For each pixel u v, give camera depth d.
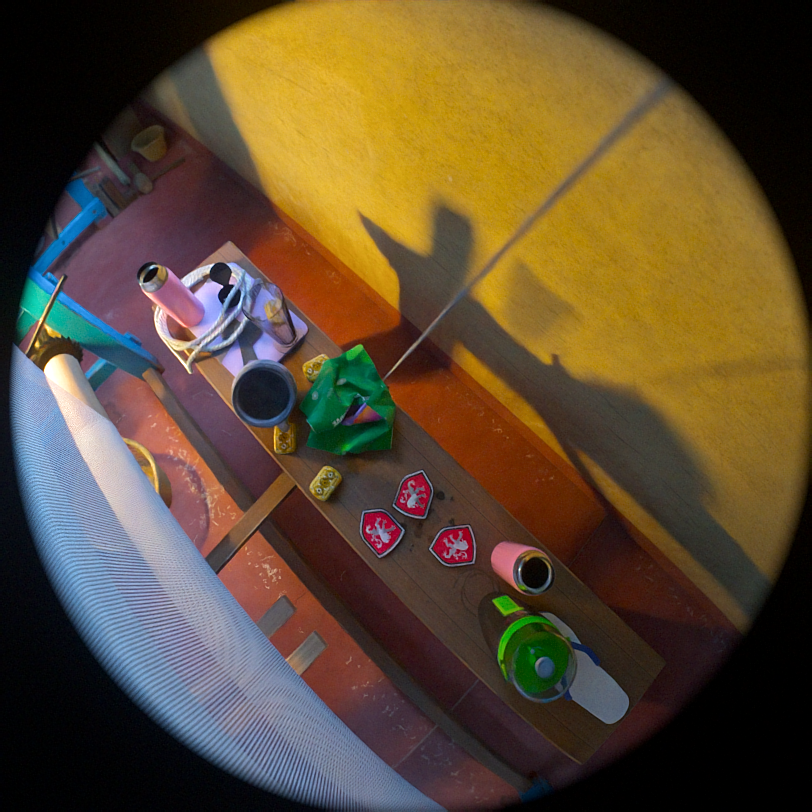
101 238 1.534
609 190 0.425
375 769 0.563
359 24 0.484
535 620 0.410
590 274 0.549
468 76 0.443
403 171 0.703
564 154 0.435
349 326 1.378
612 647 0.582
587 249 0.519
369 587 1.112
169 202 1.584
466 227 0.691
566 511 1.178
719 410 0.526
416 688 0.957
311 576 1.048
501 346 0.922
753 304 0.374
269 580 1.115
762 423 0.469
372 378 0.723
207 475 1.212
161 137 1.614
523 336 0.816
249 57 0.751
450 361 1.257
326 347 0.750
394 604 1.097
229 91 0.964
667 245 0.417
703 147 0.302
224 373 0.733
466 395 1.296
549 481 1.207
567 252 0.553
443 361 1.308
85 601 0.325
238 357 0.739
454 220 0.702
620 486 0.965
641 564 1.123
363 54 0.533
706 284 0.410
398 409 0.711
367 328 1.375
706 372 0.500
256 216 1.542
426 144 0.601
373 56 0.523
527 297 0.708
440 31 0.413
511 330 0.835
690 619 1.063
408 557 0.631
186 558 0.701
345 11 0.475
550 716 0.550
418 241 0.857
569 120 0.395
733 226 0.335
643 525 1.019
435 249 0.828
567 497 1.191
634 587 1.102
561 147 0.430
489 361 1.033
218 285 0.792
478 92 0.453
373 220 0.943
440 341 1.196
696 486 0.700
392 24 0.449
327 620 1.082
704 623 1.056
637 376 0.626
